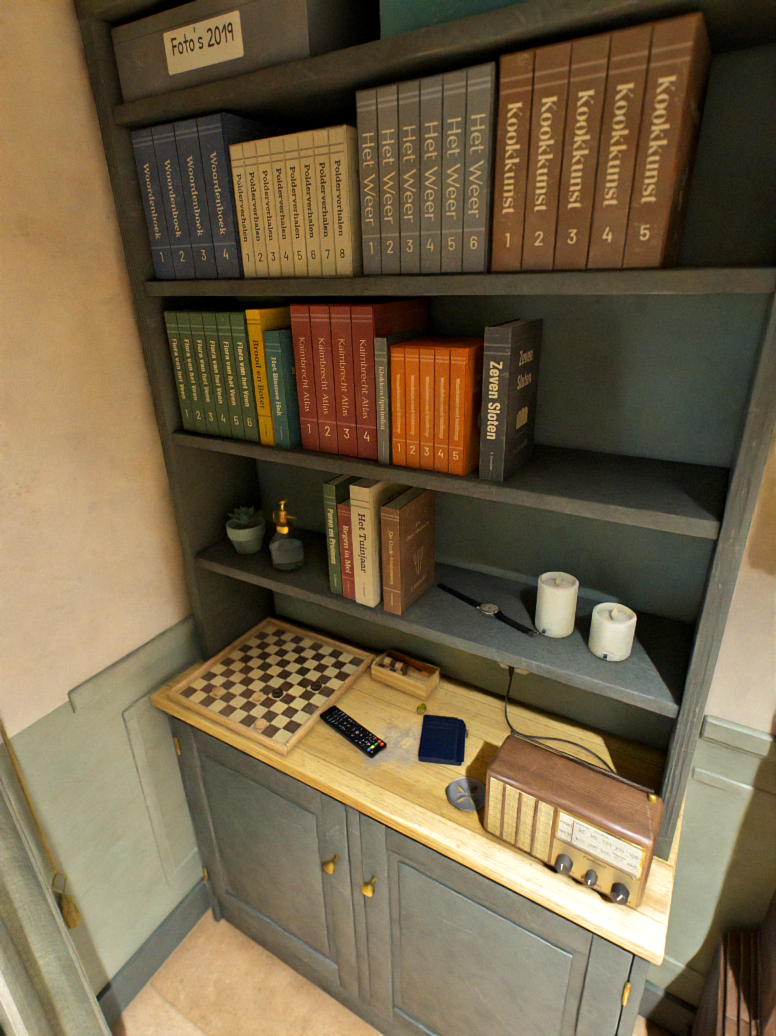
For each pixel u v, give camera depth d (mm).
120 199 1059
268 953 1640
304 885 1366
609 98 650
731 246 825
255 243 969
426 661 1425
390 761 1168
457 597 1150
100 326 1142
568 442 1046
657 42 613
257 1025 1487
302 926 1447
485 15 673
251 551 1356
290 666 1444
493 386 849
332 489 1083
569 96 669
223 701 1334
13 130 956
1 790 955
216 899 1691
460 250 793
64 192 1040
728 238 824
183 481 1290
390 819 1055
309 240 914
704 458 941
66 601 1187
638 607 1090
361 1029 1473
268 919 1541
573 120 675
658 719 1153
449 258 805
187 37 896
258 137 985
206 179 972
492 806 969
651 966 1426
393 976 1312
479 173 746
